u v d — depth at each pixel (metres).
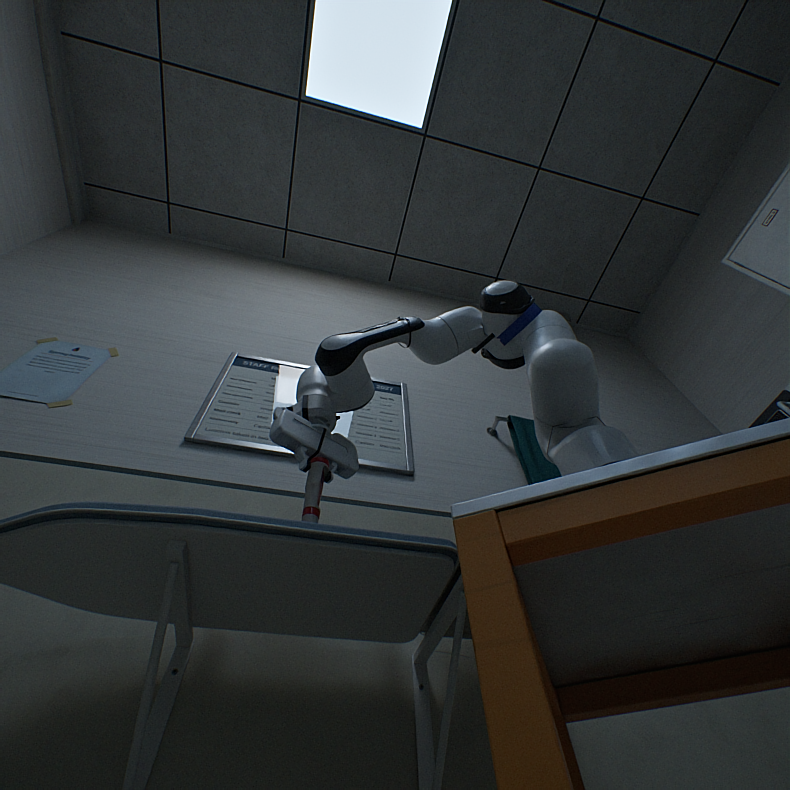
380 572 0.669
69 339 1.382
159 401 1.253
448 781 0.698
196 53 1.835
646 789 0.756
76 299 1.579
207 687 0.723
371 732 0.727
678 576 0.440
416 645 0.865
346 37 1.825
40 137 1.801
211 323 1.672
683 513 0.322
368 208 2.232
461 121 2.020
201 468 1.095
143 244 2.117
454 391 1.699
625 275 2.498
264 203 2.197
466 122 2.023
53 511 0.578
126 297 1.676
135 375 1.319
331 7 1.767
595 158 2.133
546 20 1.817
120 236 2.128
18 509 0.891
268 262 2.313
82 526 0.580
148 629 0.771
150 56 1.831
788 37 1.878
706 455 0.337
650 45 1.880
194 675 0.732
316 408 0.898
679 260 2.422
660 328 2.474
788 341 1.756
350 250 2.356
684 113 2.034
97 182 2.108
